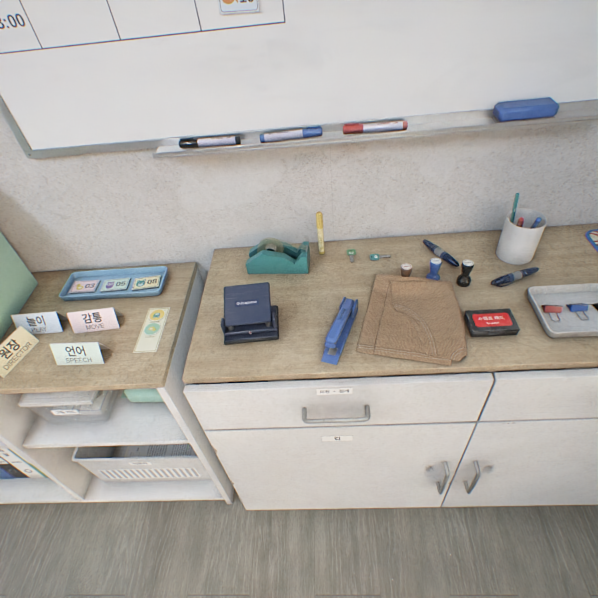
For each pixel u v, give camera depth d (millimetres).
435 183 978
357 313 908
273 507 1299
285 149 924
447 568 1213
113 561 1311
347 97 832
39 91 833
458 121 853
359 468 1078
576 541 1229
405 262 1009
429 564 1225
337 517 1337
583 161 933
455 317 857
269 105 846
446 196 1002
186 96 836
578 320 833
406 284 911
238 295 878
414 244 1053
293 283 995
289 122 870
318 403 852
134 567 1293
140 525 1378
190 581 1253
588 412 860
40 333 1015
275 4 724
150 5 728
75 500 1398
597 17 730
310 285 984
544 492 1175
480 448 986
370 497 1224
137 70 803
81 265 1179
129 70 803
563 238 1015
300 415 888
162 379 887
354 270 1006
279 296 969
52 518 1421
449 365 792
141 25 750
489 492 1182
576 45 761
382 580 1208
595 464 1038
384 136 835
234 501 1402
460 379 790
